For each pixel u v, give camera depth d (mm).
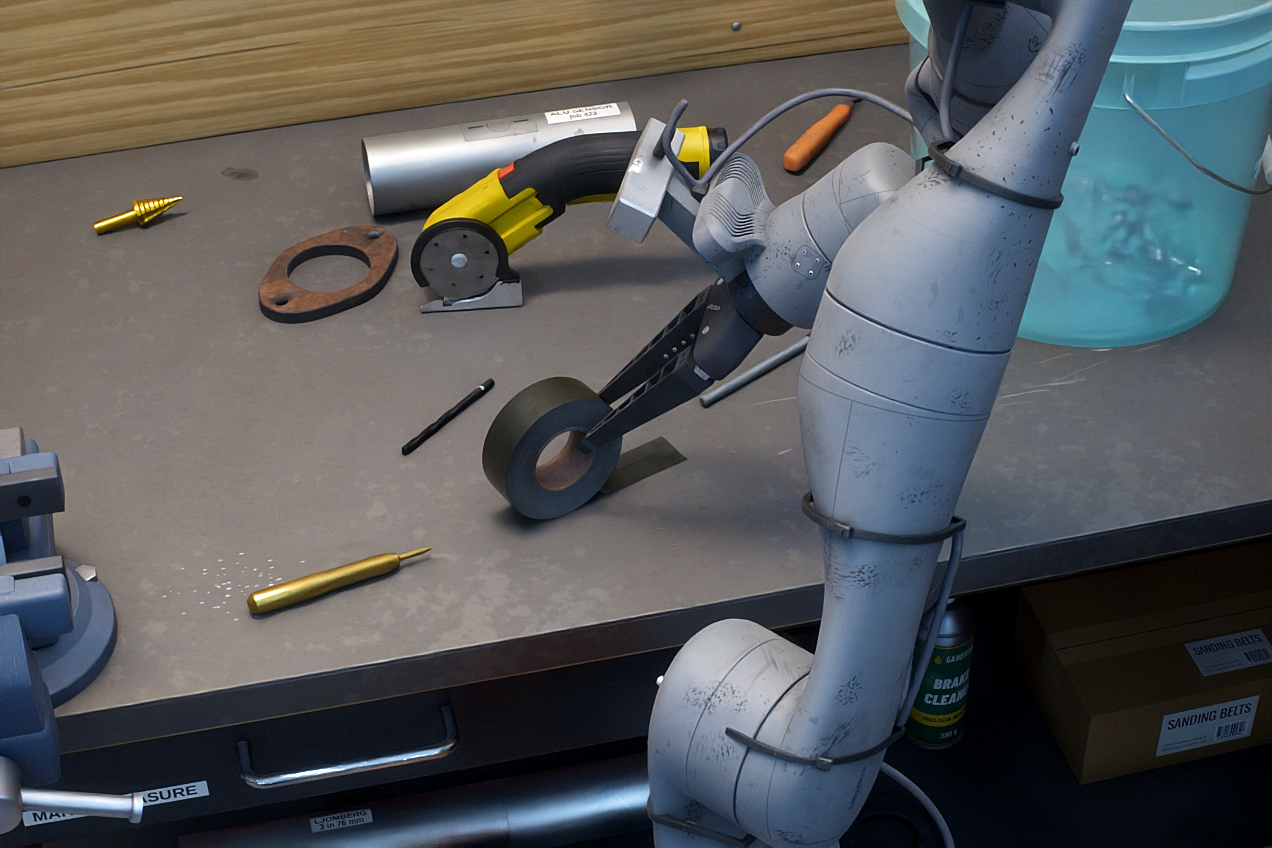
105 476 1550
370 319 1695
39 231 1801
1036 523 1498
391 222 1802
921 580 1046
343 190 1842
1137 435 1572
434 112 1940
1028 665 2371
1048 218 996
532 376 1636
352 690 1411
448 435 1582
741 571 1465
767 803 1055
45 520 1394
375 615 1436
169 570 1472
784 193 1828
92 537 1499
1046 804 2250
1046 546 1487
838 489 1017
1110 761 2258
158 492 1536
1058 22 954
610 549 1484
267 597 1430
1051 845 2206
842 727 1046
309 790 1527
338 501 1526
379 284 1720
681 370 1401
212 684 1387
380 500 1526
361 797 2271
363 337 1677
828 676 1035
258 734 1483
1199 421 1584
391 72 1919
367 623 1430
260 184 1851
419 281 1680
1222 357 1644
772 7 1972
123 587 1459
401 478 1545
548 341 1670
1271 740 2307
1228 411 1593
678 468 1550
